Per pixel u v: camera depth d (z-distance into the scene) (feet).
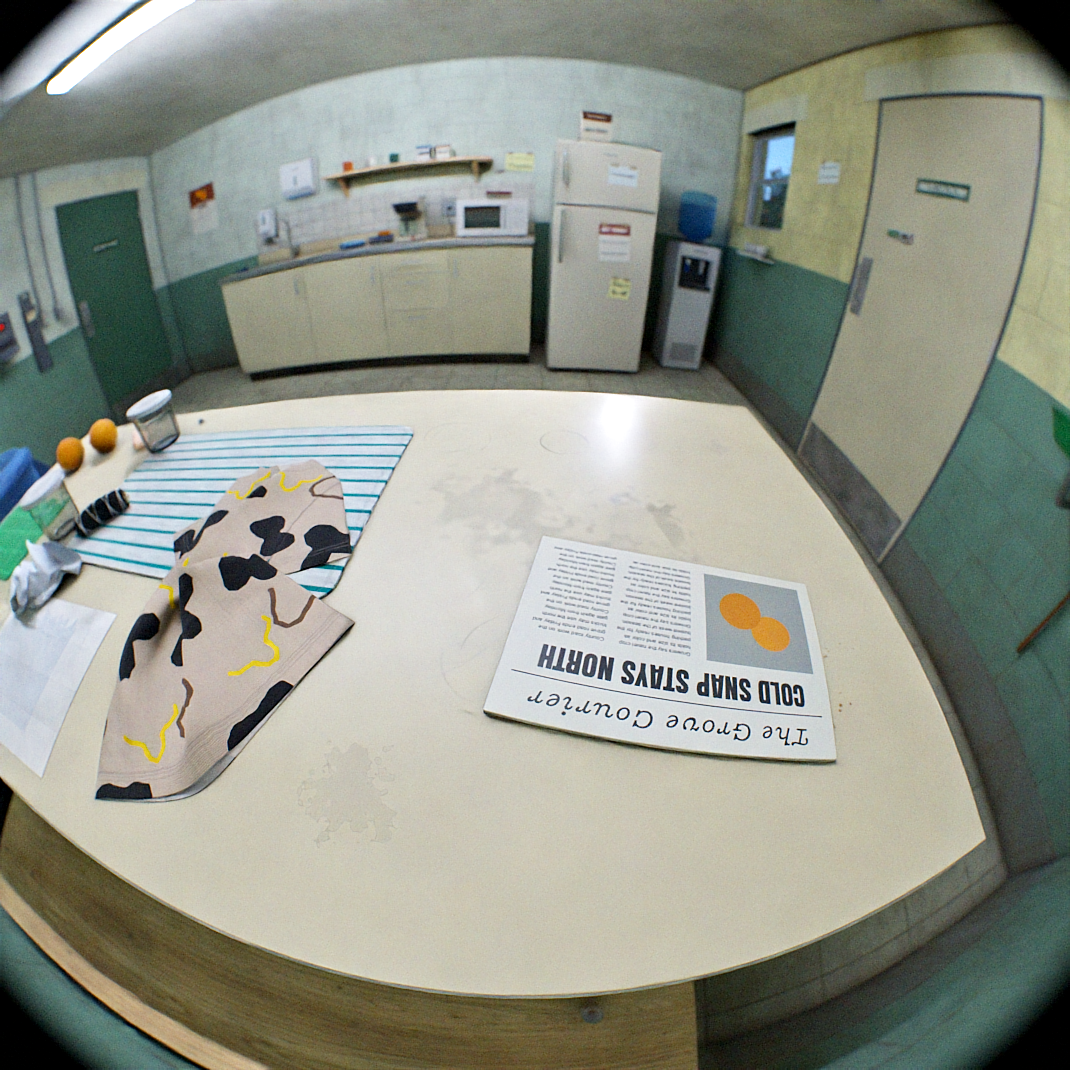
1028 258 1.488
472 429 1.918
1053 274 1.257
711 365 10.154
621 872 0.649
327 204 7.511
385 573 1.242
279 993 0.728
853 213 3.976
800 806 0.715
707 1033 1.222
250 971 0.766
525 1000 0.884
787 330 6.592
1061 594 1.717
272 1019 0.616
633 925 0.559
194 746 0.702
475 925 0.560
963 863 1.629
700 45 3.729
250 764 0.753
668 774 0.813
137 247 6.259
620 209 6.514
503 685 0.965
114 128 2.684
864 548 4.924
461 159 6.680
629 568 1.264
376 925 0.534
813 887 0.558
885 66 1.782
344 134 6.263
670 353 9.332
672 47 4.067
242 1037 0.485
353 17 2.725
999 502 2.578
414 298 7.882
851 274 4.485
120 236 5.484
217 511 1.338
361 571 1.243
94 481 1.630
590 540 1.380
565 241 6.862
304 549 1.274
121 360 7.031
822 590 1.223
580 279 7.406
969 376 2.808
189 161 5.621
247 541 1.246
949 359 3.064
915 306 3.408
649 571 1.256
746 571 1.288
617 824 0.731
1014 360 2.111
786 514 1.527
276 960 0.848
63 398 5.296
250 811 0.666
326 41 3.289
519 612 1.131
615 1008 0.845
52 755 0.562
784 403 7.034
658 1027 0.755
